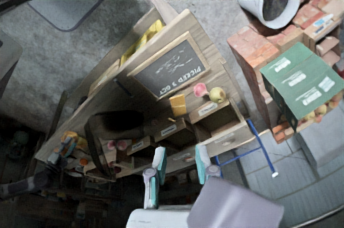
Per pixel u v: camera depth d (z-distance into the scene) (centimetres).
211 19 110.5
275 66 84.5
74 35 116.4
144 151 92.1
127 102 60.8
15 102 170.8
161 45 43.3
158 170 15.0
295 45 75.9
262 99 124.4
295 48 75.4
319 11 59.9
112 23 112.0
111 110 64.0
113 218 280.2
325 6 55.8
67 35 115.7
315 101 56.1
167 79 52.1
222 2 99.4
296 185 178.7
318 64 59.8
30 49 120.4
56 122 132.4
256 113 217.3
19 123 206.6
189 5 102.8
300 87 66.1
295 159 202.6
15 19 97.8
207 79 53.7
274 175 59.1
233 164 293.7
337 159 136.0
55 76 145.9
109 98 58.6
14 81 145.5
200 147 17.0
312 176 162.8
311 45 66.2
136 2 101.0
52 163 55.5
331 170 137.7
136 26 100.7
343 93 47.2
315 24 60.7
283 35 81.4
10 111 184.0
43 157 104.6
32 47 119.3
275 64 84.9
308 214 134.9
